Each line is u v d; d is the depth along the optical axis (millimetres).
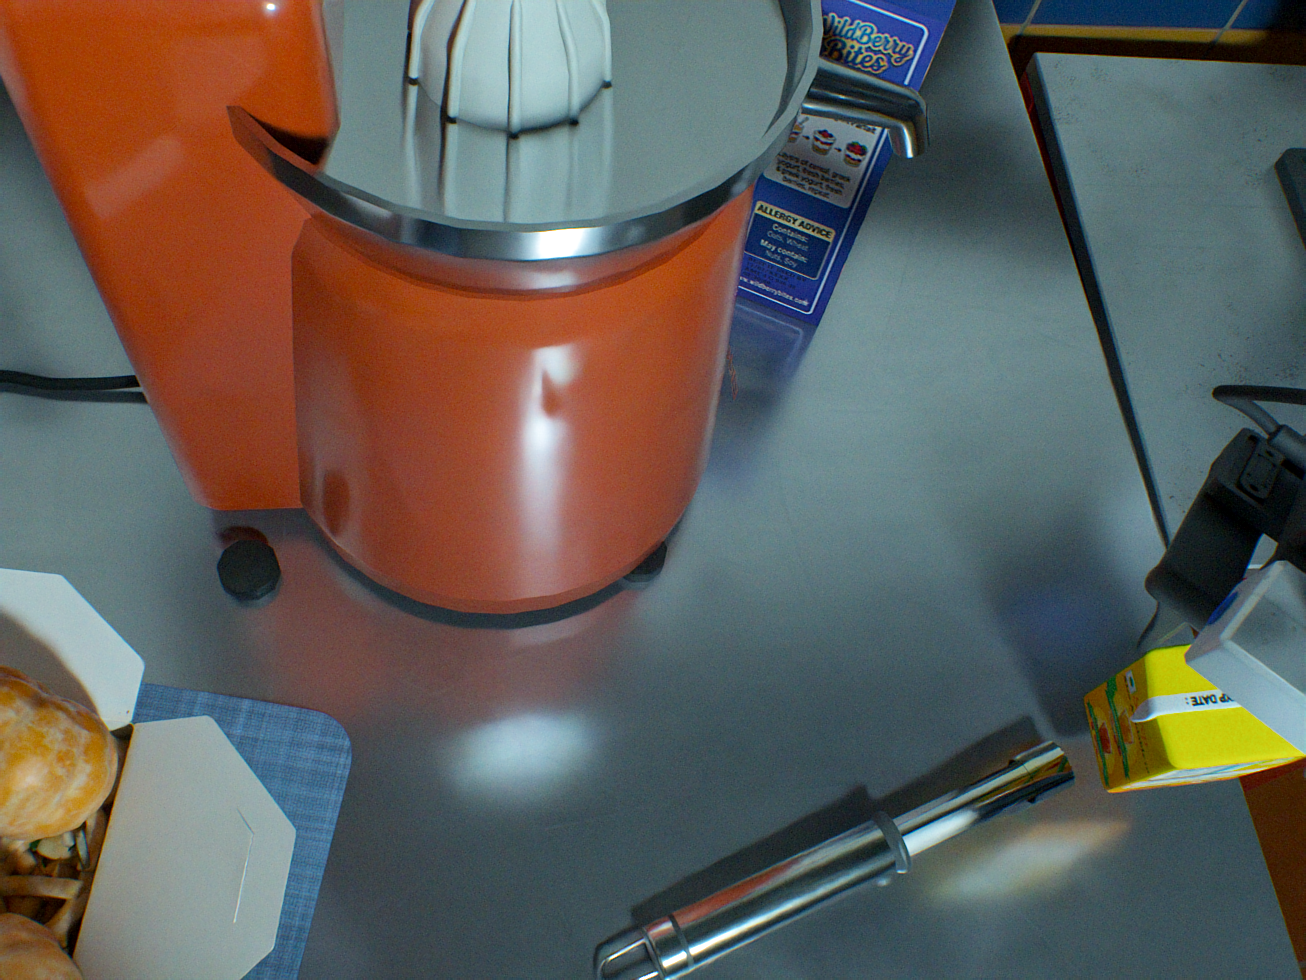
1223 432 695
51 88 313
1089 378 644
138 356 424
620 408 422
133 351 422
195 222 364
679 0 397
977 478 608
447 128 367
